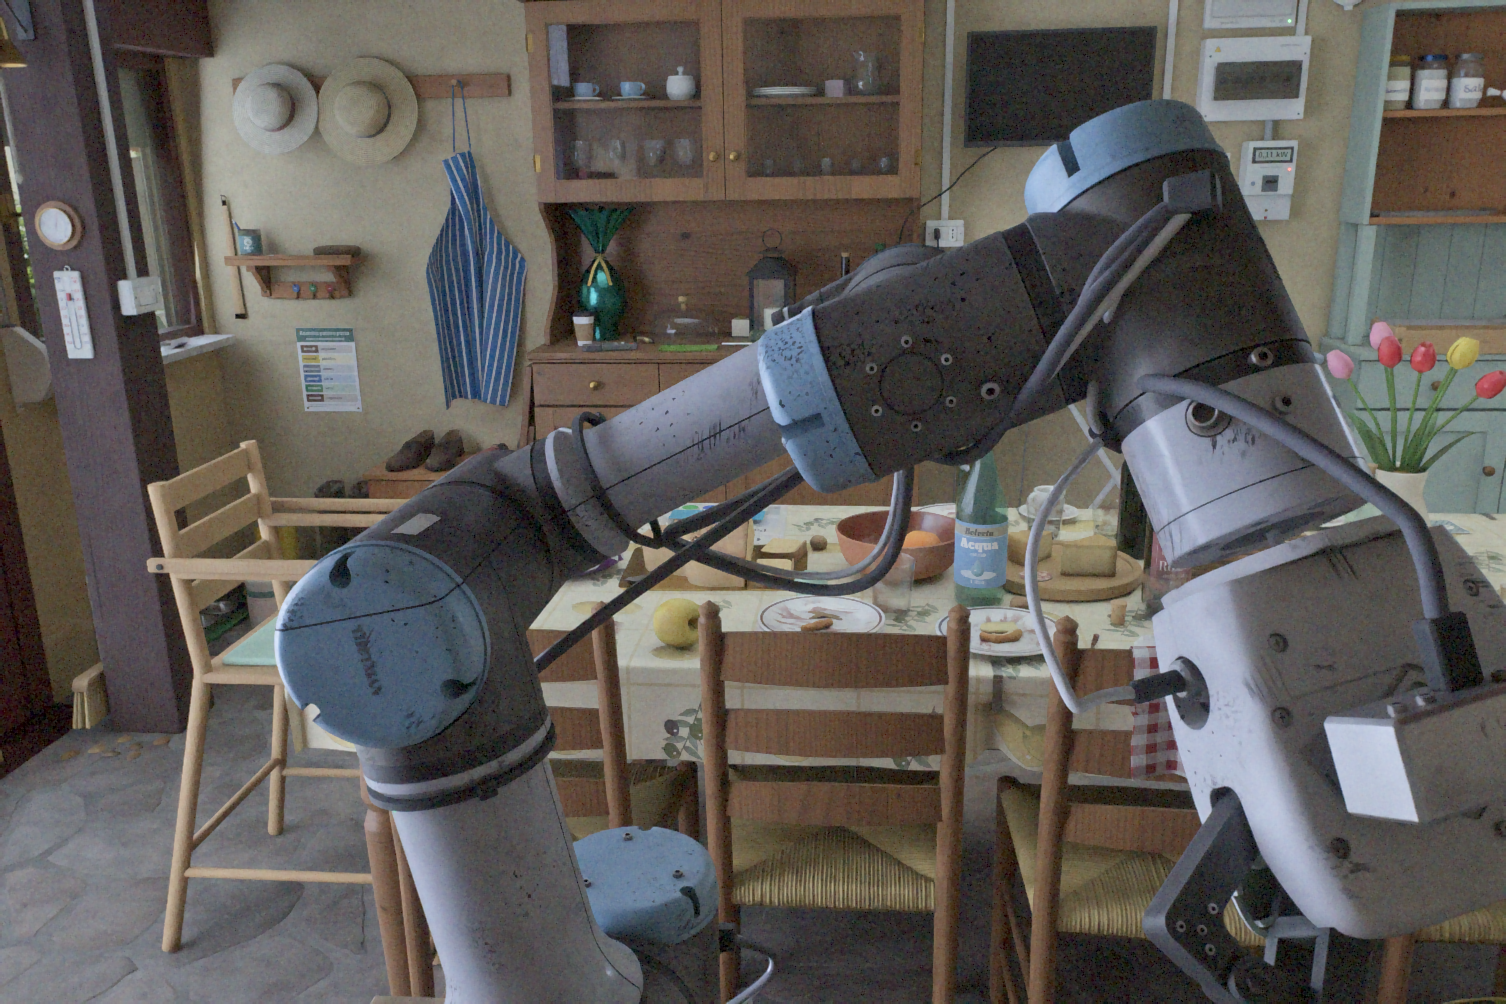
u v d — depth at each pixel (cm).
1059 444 416.4
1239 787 33.6
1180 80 381.3
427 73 403.6
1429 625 30.3
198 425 425.0
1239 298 36.5
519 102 403.1
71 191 294.8
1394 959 172.5
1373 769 29.5
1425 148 378.6
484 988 48.9
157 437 321.1
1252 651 33.4
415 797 46.5
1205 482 35.9
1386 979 174.0
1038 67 373.5
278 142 405.9
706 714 169.5
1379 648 33.8
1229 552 39.4
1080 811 166.7
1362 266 372.0
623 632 194.7
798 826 196.3
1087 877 182.2
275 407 441.3
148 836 283.8
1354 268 374.8
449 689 44.2
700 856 64.9
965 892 256.7
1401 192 382.7
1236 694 33.4
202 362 427.1
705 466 52.5
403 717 44.1
